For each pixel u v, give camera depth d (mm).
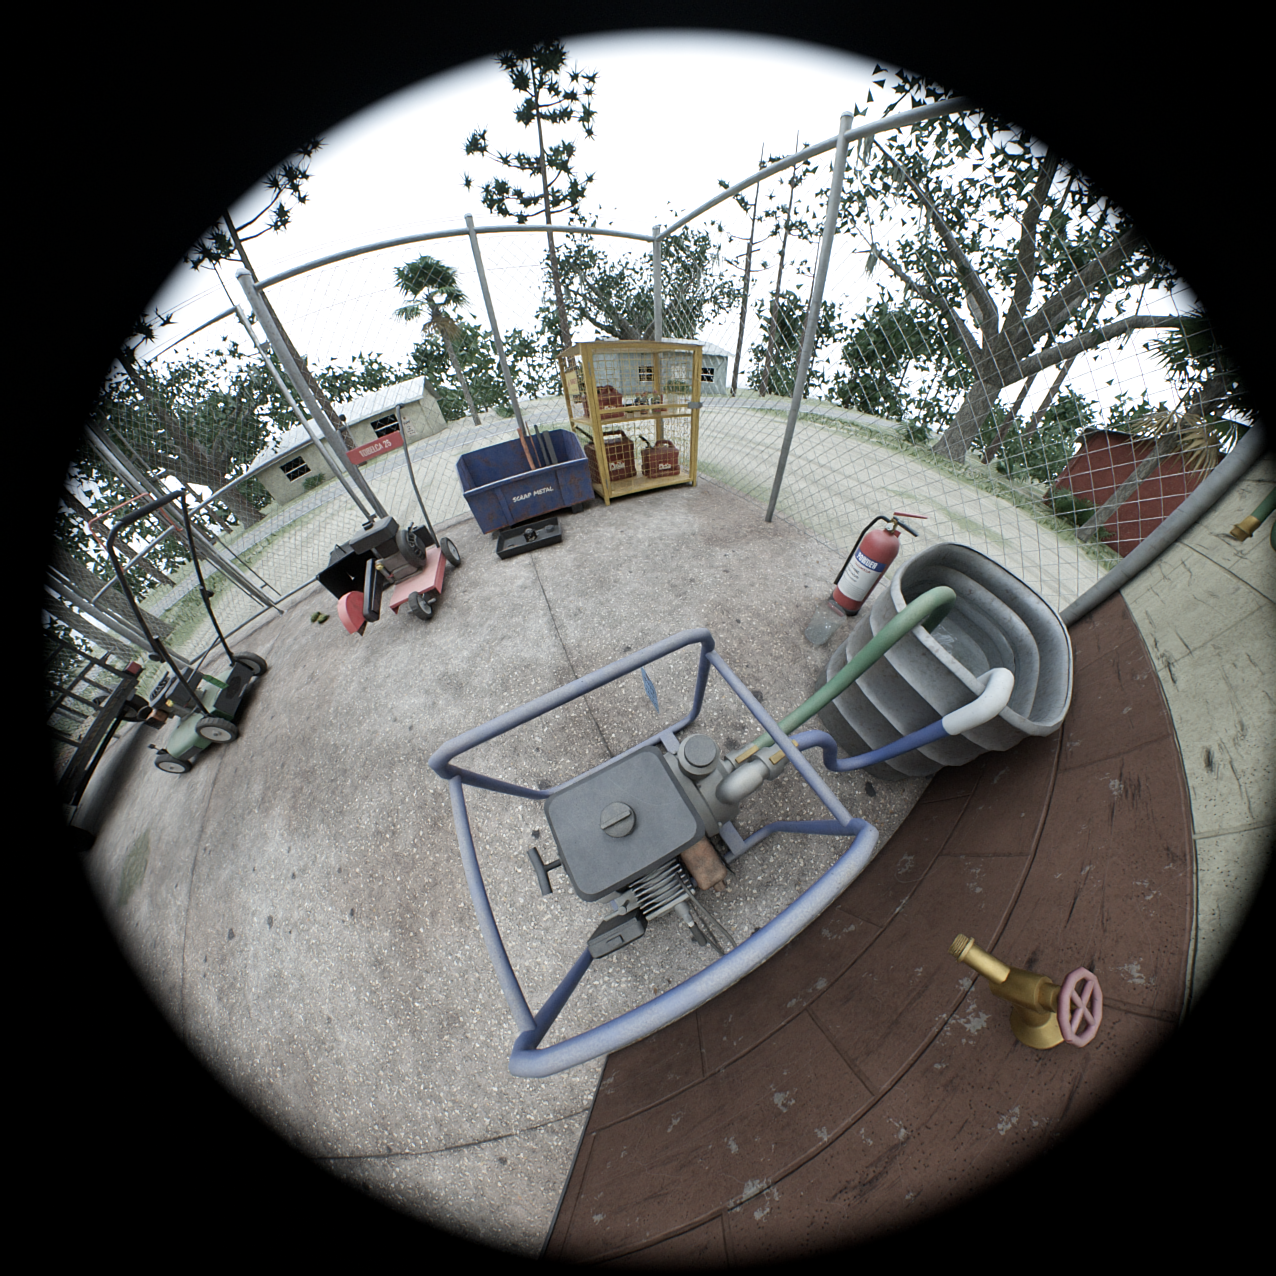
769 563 1281
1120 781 143
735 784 387
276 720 676
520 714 318
